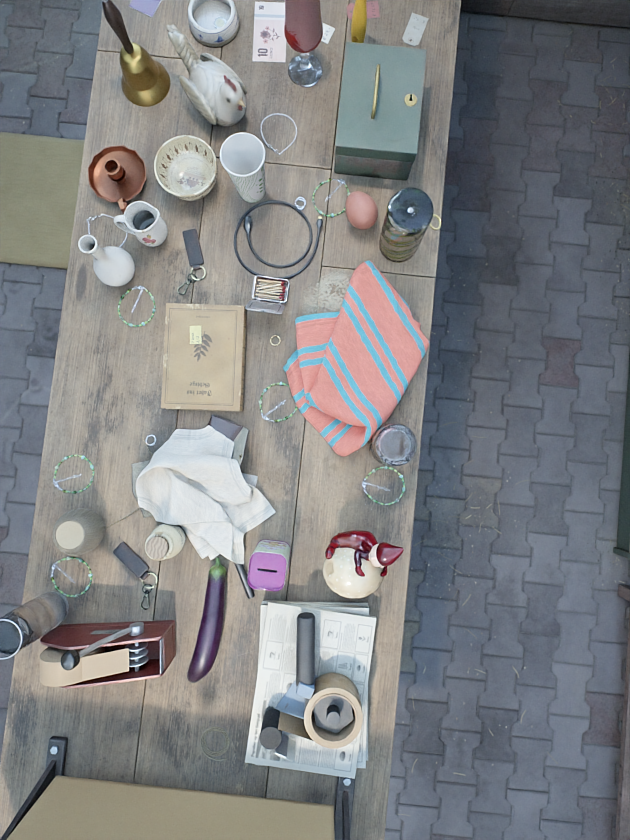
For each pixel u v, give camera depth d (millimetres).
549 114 1841
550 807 1697
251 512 837
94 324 861
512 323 1795
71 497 843
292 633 794
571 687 1721
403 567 837
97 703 824
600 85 1852
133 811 719
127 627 798
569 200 1822
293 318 862
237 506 835
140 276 866
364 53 801
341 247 869
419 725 1713
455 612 1735
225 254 868
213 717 823
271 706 787
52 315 1795
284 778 817
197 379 828
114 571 836
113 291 864
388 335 832
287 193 875
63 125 1836
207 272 866
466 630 1732
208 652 785
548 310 1799
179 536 791
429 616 1733
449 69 888
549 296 1801
